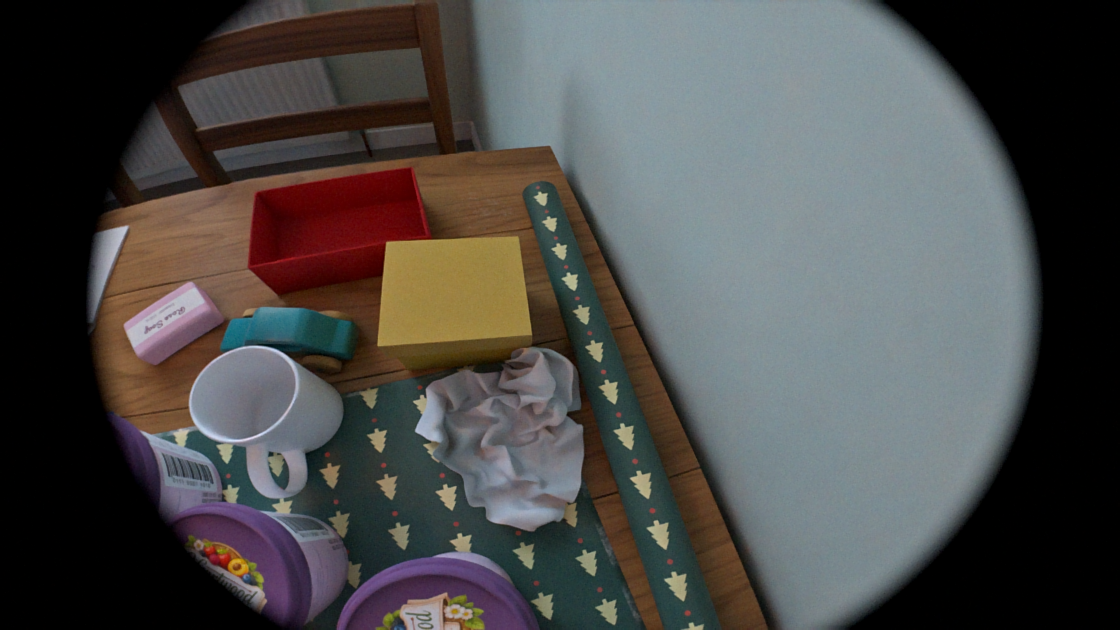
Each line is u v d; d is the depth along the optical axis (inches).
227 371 11.21
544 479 13.14
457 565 8.38
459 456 13.21
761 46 8.16
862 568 8.34
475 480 12.93
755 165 9.48
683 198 12.82
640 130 14.32
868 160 6.70
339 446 13.13
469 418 13.97
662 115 12.72
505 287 13.54
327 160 60.31
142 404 12.77
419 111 23.55
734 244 10.99
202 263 16.26
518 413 13.90
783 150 8.53
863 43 5.96
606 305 17.32
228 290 15.73
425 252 13.97
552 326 16.50
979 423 5.59
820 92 7.19
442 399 13.74
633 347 16.38
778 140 8.58
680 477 13.83
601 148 18.02
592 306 15.41
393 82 53.29
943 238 5.78
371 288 16.54
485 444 13.11
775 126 8.54
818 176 7.85
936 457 6.45
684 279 13.93
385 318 12.46
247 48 17.26
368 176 17.04
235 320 13.81
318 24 17.56
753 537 12.98
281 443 10.90
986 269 5.20
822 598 9.78
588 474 13.60
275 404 13.34
